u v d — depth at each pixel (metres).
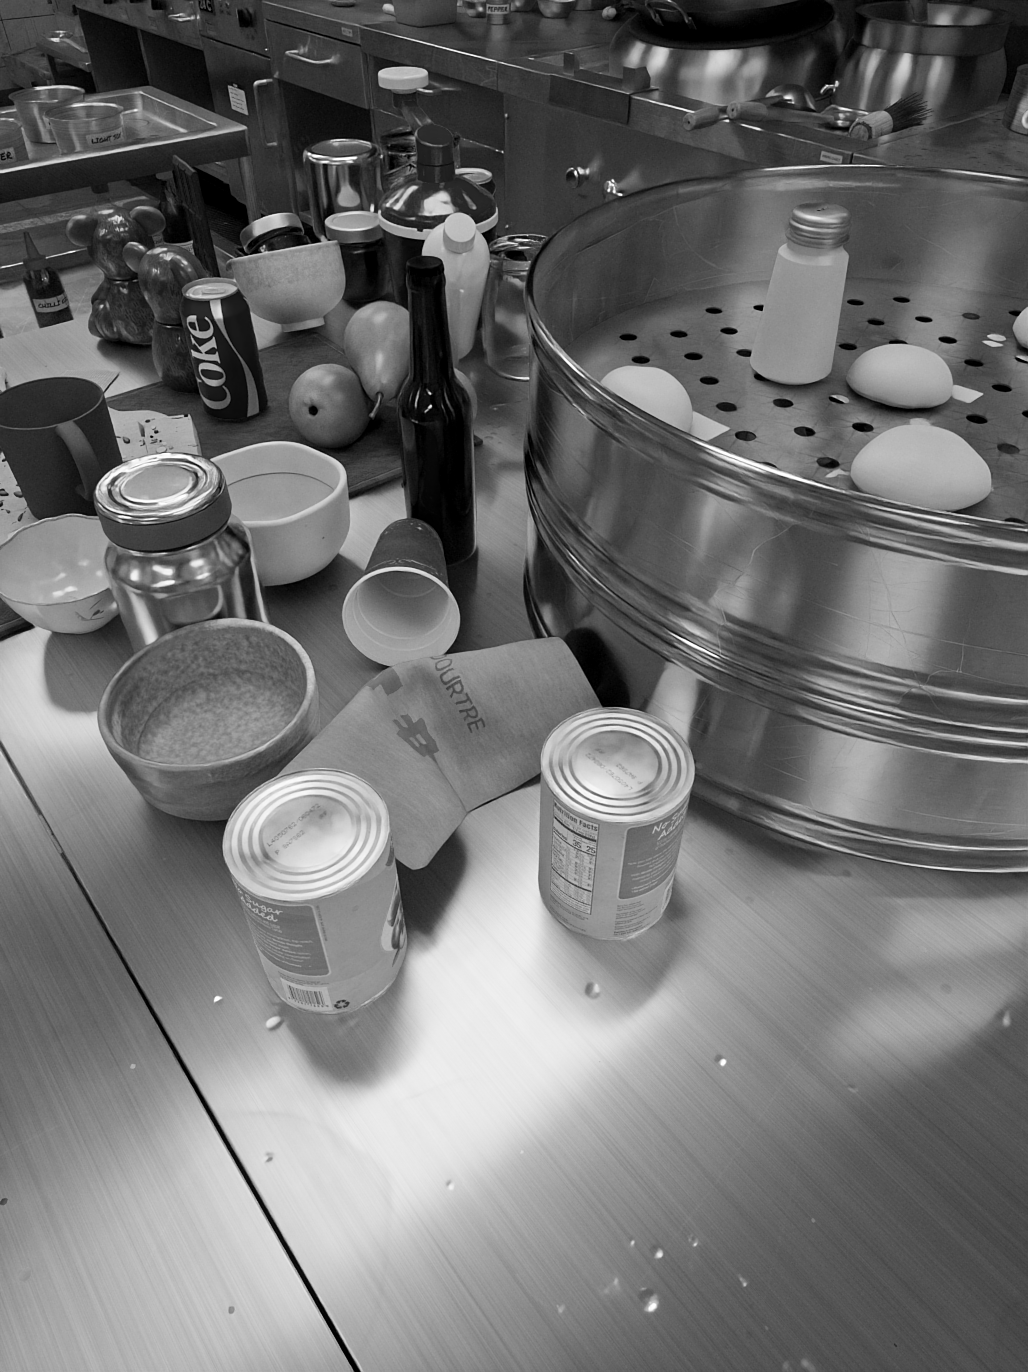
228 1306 0.382
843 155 1.649
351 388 0.835
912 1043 0.464
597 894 0.478
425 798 0.514
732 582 0.457
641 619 0.513
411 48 2.408
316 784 0.453
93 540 0.704
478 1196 0.413
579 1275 0.391
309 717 0.549
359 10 2.712
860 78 1.958
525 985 0.486
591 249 0.684
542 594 0.631
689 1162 0.423
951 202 0.754
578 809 0.442
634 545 0.494
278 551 0.675
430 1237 0.401
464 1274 0.391
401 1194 0.413
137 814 0.567
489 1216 0.407
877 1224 0.405
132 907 0.520
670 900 0.524
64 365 1.015
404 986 0.485
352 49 2.601
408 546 0.662
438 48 2.330
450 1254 0.396
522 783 0.581
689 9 2.273
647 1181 0.417
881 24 1.900
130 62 4.191
